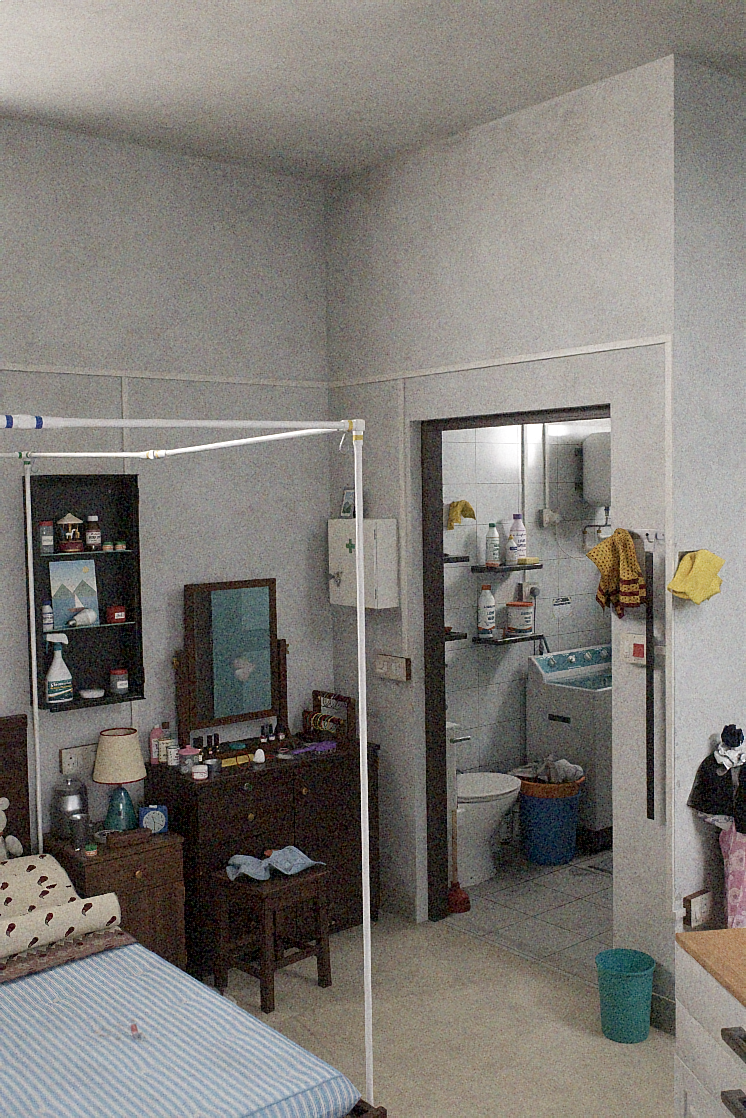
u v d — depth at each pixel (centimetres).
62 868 361.4
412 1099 323.1
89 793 416.7
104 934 325.2
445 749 456.9
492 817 496.5
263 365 460.2
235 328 451.0
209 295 442.7
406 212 437.4
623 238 358.1
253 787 413.5
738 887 352.3
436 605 449.6
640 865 365.5
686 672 355.5
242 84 359.8
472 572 540.2
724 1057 223.1
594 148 365.2
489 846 507.6
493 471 548.2
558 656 570.5
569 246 375.4
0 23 310.2
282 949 416.6
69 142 403.2
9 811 392.0
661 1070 336.8
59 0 296.5
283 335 466.2
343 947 431.6
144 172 422.7
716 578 355.6
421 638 450.4
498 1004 381.7
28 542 387.5
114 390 417.8
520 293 393.4
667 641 351.4
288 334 467.8
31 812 402.4
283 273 465.1
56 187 400.6
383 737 464.8
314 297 475.8
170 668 437.0
